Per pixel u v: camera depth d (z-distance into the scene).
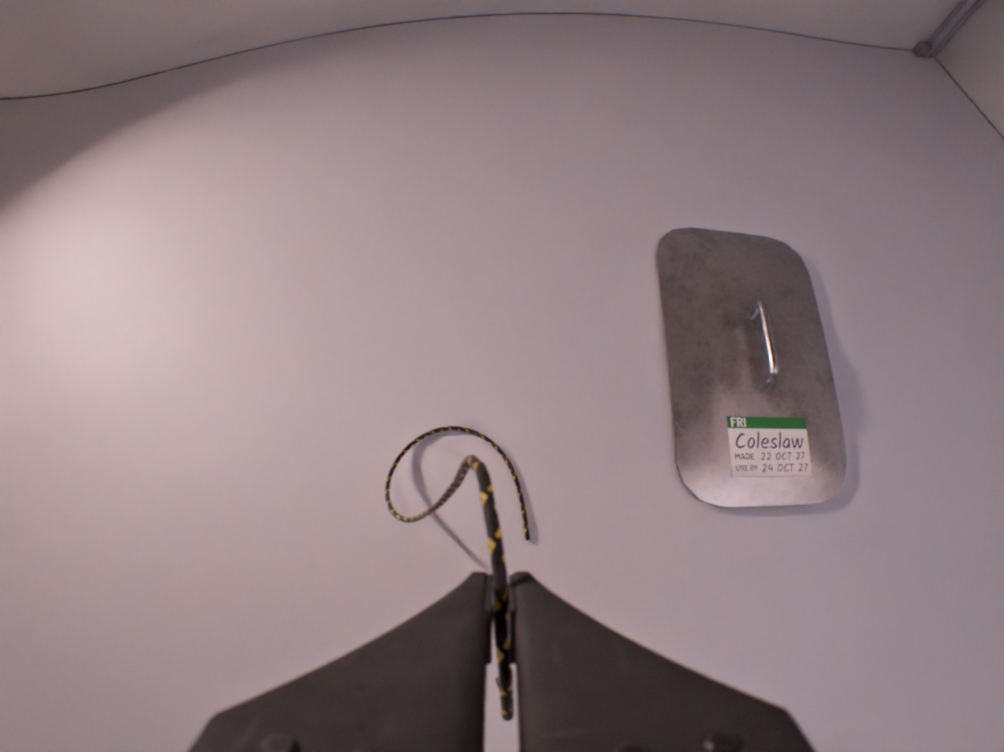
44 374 0.440
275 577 0.386
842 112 0.632
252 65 0.620
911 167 0.601
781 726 0.062
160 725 0.332
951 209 0.576
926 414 0.456
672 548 0.406
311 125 0.567
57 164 0.553
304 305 0.476
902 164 0.601
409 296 0.482
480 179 0.537
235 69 0.618
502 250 0.504
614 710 0.071
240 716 0.064
